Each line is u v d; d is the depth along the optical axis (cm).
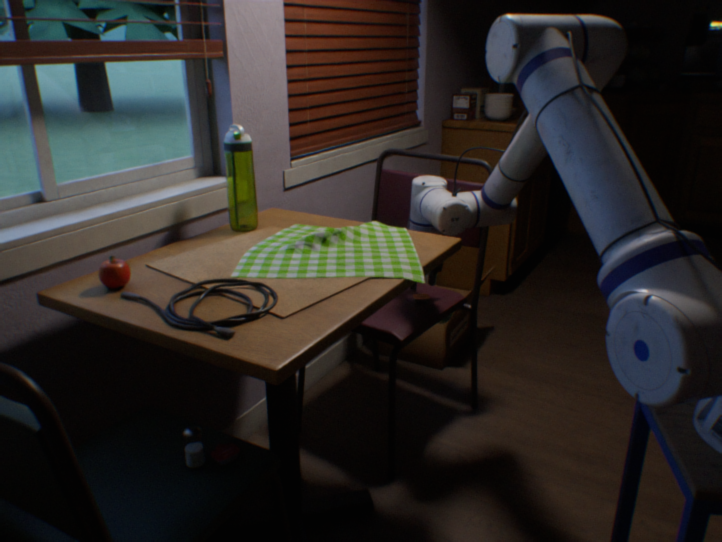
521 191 289.1
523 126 138.6
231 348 98.6
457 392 223.5
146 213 145.7
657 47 428.2
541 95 104.2
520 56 107.7
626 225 89.1
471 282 309.0
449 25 278.0
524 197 296.6
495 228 293.2
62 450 70.1
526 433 200.1
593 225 93.8
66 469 71.3
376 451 191.5
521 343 259.5
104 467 115.3
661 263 83.0
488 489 175.2
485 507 168.5
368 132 234.7
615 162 93.5
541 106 104.1
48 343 130.0
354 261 135.7
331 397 220.4
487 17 317.2
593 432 200.6
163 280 126.6
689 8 411.8
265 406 203.5
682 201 390.4
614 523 124.5
